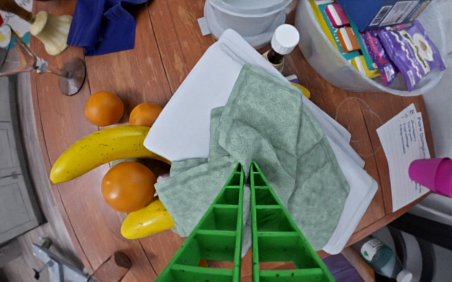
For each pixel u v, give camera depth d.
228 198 0.092
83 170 0.127
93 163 0.131
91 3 0.220
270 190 0.086
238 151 0.107
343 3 0.176
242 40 0.155
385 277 0.407
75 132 0.240
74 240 0.237
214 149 0.132
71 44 0.232
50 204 1.033
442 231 0.213
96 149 0.131
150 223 0.147
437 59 0.149
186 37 0.242
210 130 0.138
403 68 0.150
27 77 1.050
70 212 0.238
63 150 0.240
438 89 0.242
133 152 0.156
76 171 0.122
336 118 0.240
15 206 0.796
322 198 0.149
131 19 0.238
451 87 0.214
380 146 0.239
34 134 1.042
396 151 0.238
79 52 0.243
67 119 0.241
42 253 0.875
